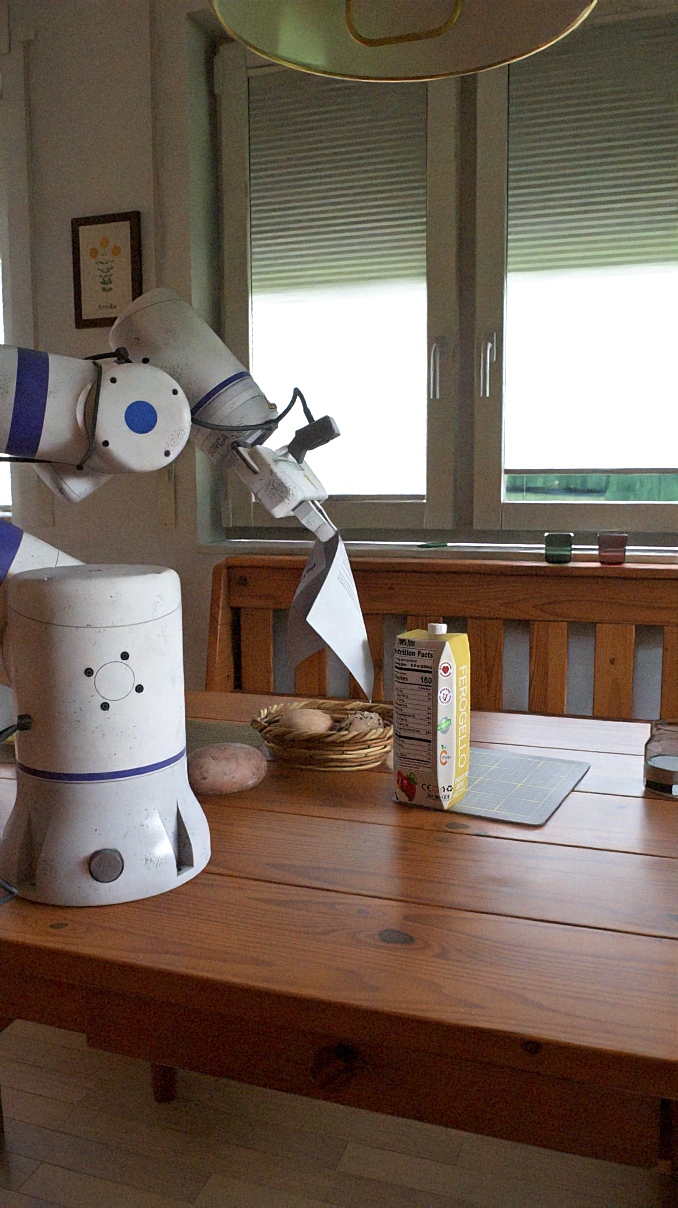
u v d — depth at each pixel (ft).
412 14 3.706
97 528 7.941
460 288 7.188
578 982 2.241
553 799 3.483
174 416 2.804
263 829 3.238
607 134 6.590
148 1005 2.577
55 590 2.602
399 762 3.419
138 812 2.724
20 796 2.784
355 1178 4.820
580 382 6.857
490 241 6.897
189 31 7.173
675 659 6.251
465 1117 2.306
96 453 2.768
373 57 3.784
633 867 2.897
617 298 6.699
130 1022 2.605
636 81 6.475
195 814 2.914
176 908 2.645
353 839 3.144
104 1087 5.561
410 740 3.384
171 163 7.307
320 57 3.729
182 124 7.236
